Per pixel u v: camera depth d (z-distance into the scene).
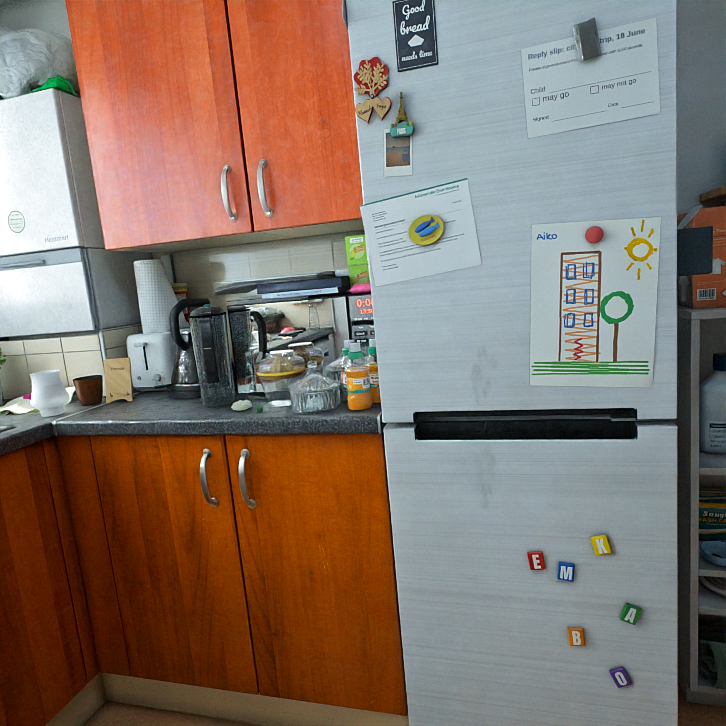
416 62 0.943
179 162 1.454
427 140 0.963
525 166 0.927
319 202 1.369
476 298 0.987
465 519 1.067
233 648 1.362
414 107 0.959
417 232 0.987
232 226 1.445
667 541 0.971
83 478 1.398
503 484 1.034
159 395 1.591
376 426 1.127
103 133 1.501
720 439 1.338
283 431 1.188
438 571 1.102
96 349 1.622
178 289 1.776
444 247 0.986
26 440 1.288
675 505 0.956
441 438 1.093
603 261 0.919
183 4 1.376
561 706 1.080
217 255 1.815
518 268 0.959
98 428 1.325
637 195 0.889
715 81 1.365
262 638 1.332
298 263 1.742
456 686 1.136
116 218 1.537
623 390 0.947
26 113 1.534
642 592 0.998
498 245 0.961
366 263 1.361
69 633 1.412
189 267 1.852
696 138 1.397
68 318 1.618
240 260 1.796
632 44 0.854
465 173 0.955
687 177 1.418
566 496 1.005
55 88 1.511
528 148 0.921
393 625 1.226
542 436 1.038
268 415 1.217
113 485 1.376
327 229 1.549
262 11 1.325
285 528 1.259
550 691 1.081
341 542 1.225
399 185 0.990
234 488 1.278
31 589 1.310
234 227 1.444
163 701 1.539
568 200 0.918
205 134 1.420
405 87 0.957
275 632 1.318
